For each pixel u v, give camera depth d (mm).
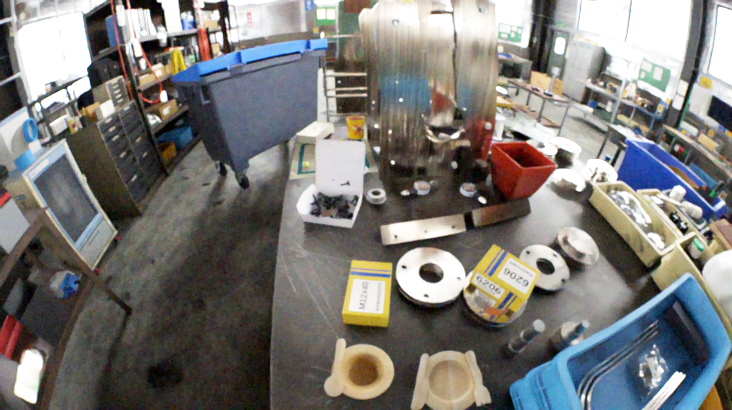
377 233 746
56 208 846
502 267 516
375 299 520
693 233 441
